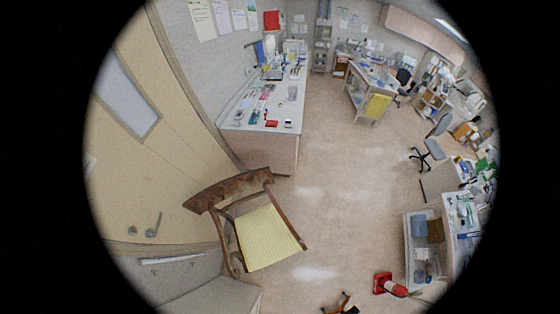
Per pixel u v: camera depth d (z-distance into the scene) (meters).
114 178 0.189
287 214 1.289
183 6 0.262
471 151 1.701
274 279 0.874
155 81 0.321
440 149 1.221
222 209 0.750
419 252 0.654
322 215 1.272
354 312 0.487
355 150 1.779
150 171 0.364
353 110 2.375
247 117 0.954
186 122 0.573
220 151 0.967
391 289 0.539
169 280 0.312
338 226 1.188
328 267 0.935
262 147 1.045
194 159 0.672
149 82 0.293
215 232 0.873
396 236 1.023
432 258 0.606
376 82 1.370
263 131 0.865
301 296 0.760
